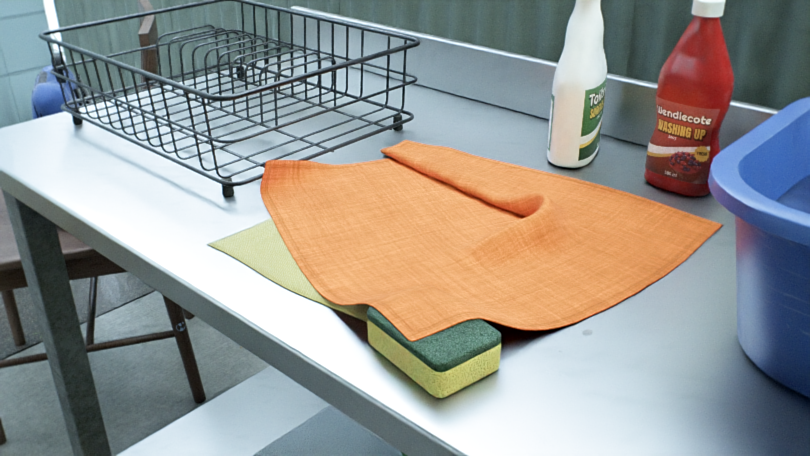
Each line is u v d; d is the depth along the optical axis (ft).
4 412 6.064
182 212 2.782
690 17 4.322
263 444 4.578
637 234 2.605
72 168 3.138
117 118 3.655
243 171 2.918
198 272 2.415
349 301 2.197
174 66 8.097
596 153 3.240
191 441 4.604
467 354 1.872
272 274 2.392
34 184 3.003
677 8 4.329
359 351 2.054
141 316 7.217
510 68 3.636
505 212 2.750
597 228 2.645
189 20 7.699
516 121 3.584
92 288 6.361
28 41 9.552
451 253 2.482
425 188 2.926
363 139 3.398
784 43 4.032
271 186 2.915
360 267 2.421
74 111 3.551
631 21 4.528
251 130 3.504
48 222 3.607
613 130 3.379
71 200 2.875
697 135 2.763
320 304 2.252
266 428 4.697
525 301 2.248
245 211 2.786
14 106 9.670
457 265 2.422
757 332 1.921
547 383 1.933
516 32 5.075
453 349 1.884
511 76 3.648
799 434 1.769
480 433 1.778
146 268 2.518
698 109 2.712
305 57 3.551
